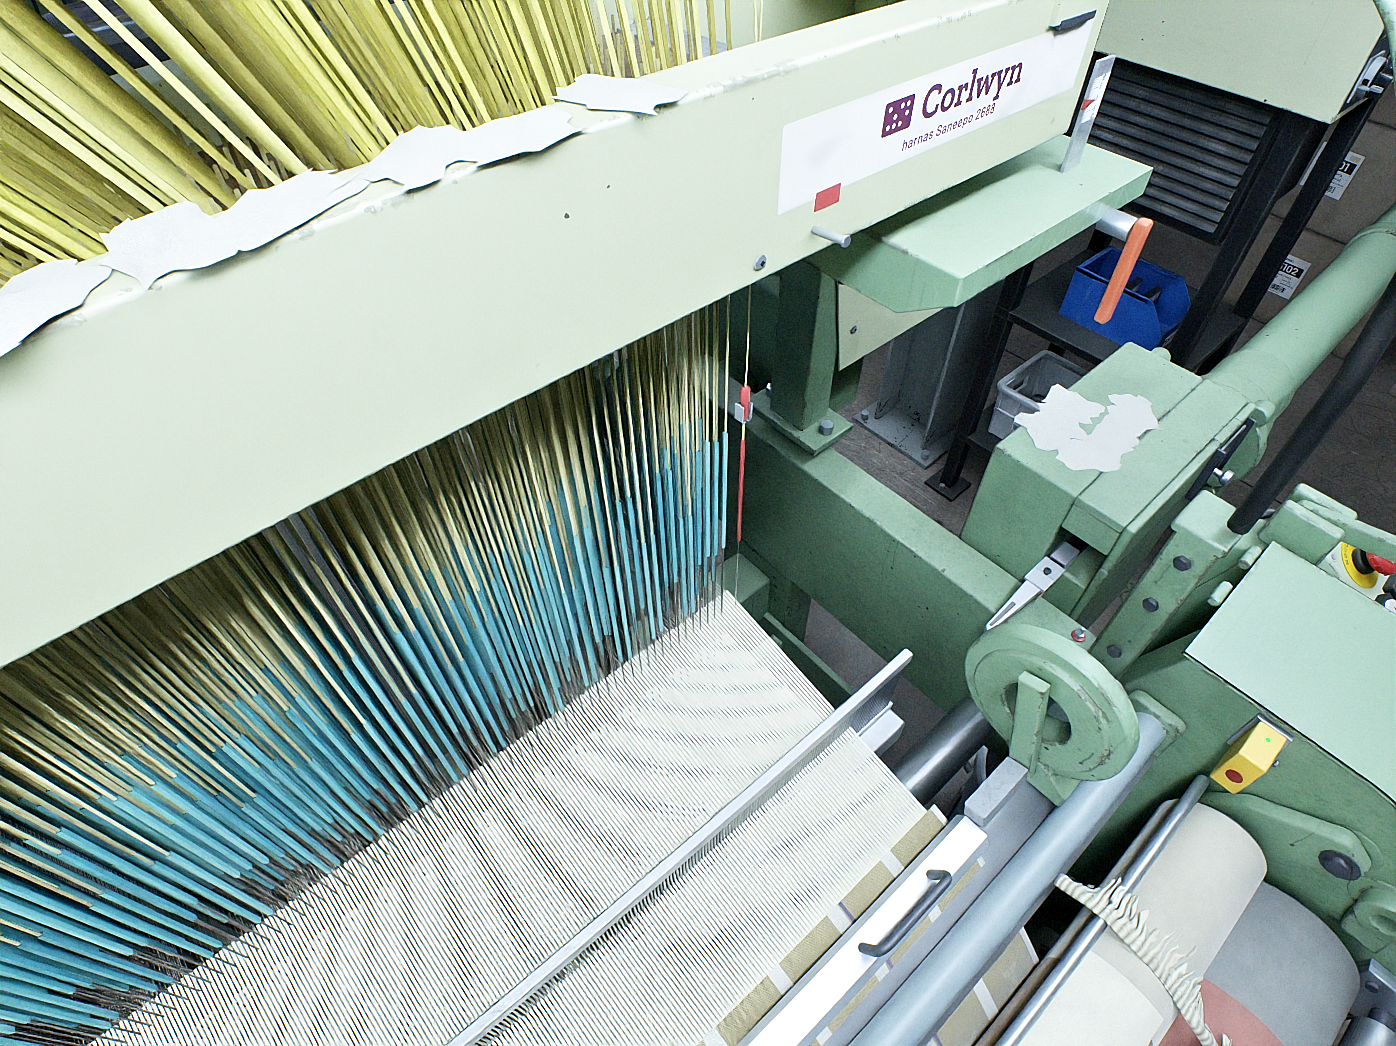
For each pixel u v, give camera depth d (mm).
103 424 215
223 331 224
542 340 309
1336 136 1424
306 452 266
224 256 209
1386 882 599
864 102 351
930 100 383
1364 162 2305
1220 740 666
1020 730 606
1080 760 590
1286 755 618
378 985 525
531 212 271
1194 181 1319
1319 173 1477
